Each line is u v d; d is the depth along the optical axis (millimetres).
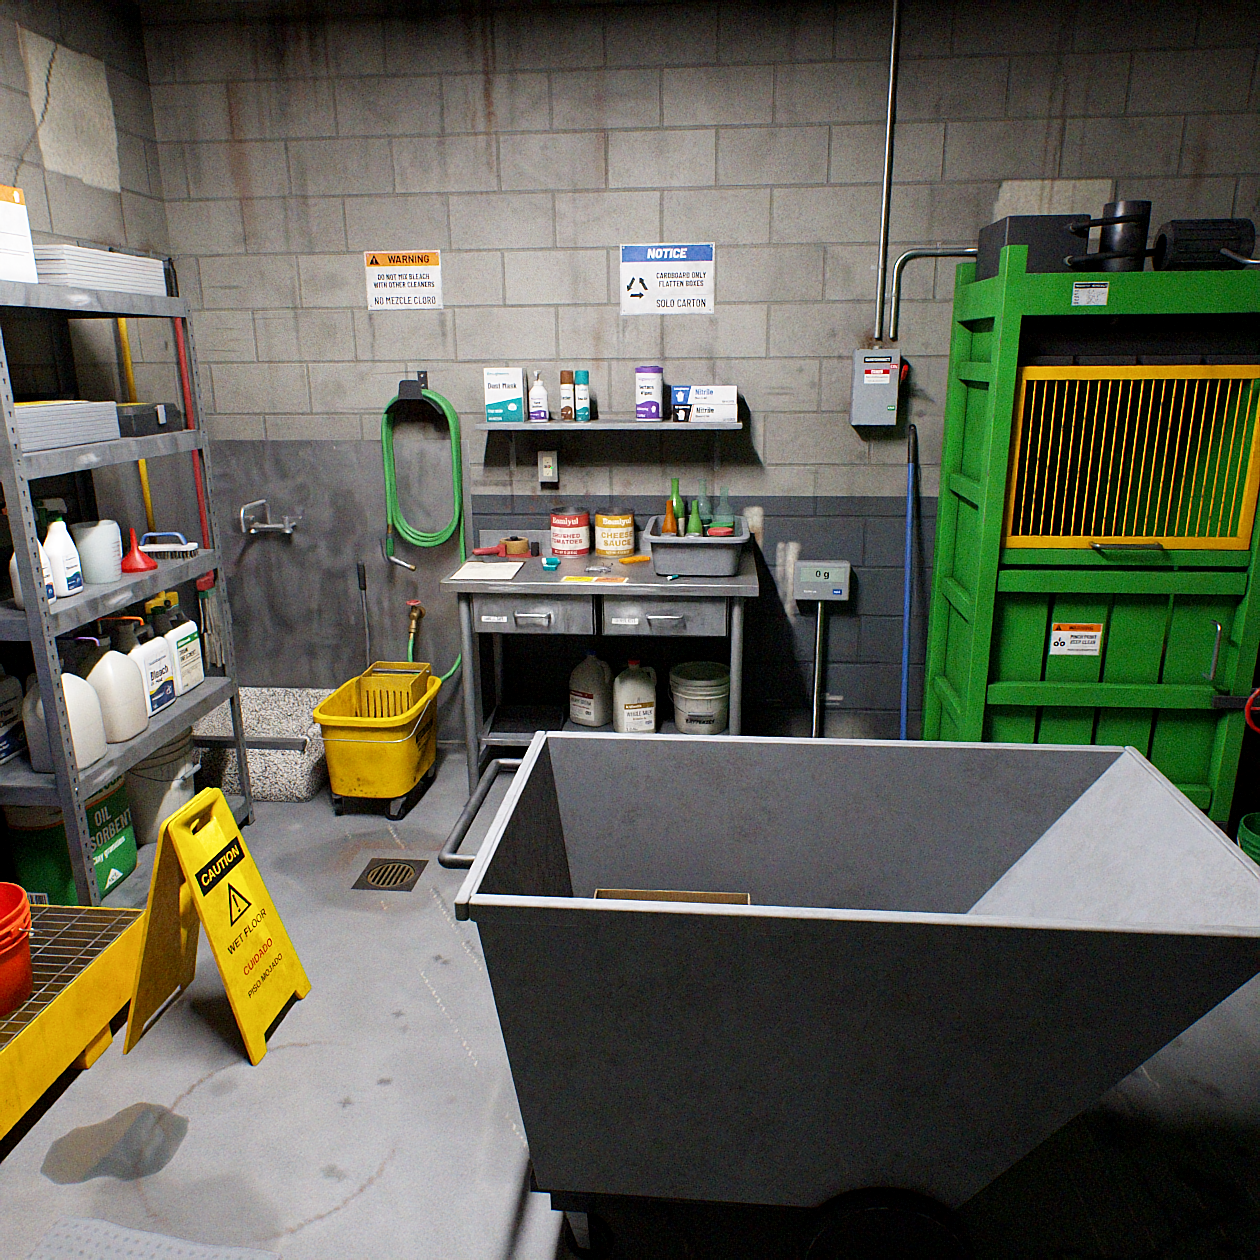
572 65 3486
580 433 3836
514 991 1552
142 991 2356
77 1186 1994
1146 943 1396
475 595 3432
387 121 3592
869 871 2120
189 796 3270
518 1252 1839
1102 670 3276
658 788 2125
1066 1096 1524
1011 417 2990
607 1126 1629
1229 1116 2150
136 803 3138
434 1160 2051
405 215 3675
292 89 3592
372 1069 2314
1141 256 3086
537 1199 1954
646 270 3648
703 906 1461
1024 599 3196
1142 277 2852
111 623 3196
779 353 3688
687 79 3465
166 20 3567
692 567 3412
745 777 2102
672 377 3747
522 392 3635
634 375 3757
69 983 2242
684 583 3343
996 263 3155
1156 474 3552
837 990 1496
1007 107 3398
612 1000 1541
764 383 3722
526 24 3464
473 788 3647
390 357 3823
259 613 4162
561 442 3852
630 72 3476
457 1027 2456
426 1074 2296
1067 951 1437
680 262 3629
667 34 3433
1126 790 1932
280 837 3434
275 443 3956
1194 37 3292
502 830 1704
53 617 2465
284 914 2960
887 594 3898
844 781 2084
